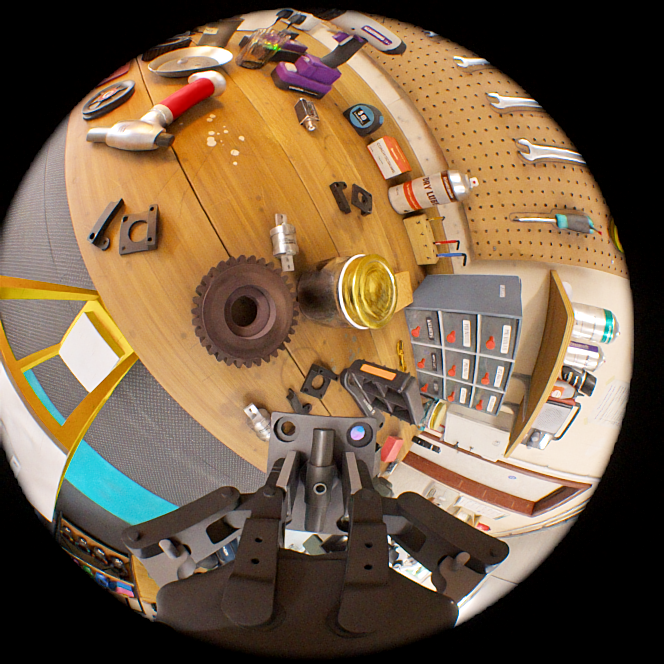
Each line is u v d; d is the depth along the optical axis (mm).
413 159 264
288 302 181
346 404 314
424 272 425
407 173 298
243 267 153
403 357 382
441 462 1196
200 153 137
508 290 230
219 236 176
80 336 422
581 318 91
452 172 197
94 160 58
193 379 179
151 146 91
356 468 88
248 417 214
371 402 282
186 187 142
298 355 248
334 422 120
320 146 218
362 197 274
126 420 724
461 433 578
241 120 147
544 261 168
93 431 577
